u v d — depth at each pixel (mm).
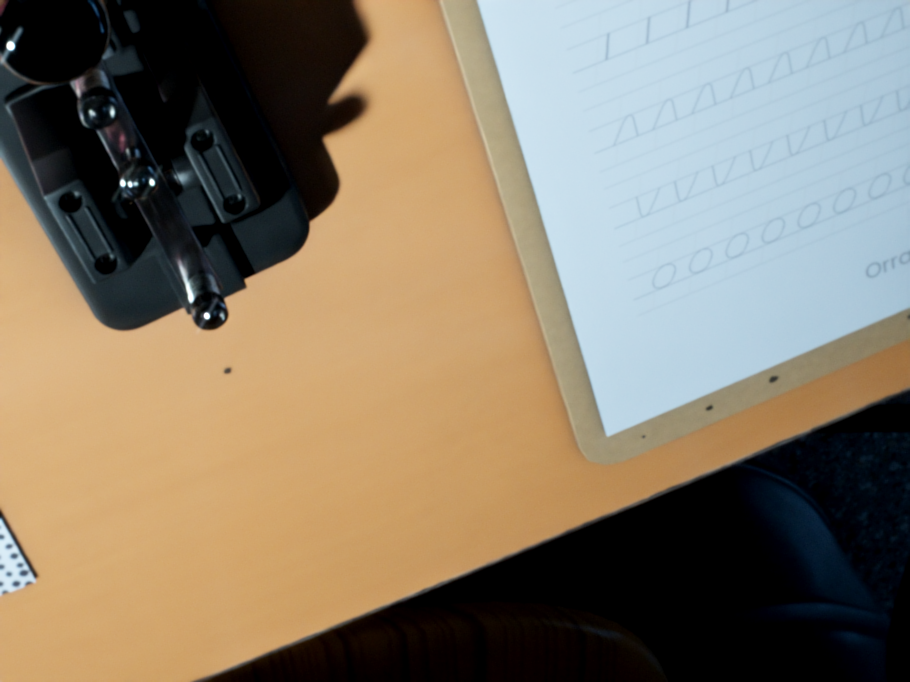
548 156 463
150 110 414
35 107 402
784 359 530
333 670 946
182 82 399
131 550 507
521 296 495
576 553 1556
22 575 499
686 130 471
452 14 434
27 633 514
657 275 497
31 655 520
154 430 485
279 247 450
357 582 540
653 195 481
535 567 1568
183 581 520
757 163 485
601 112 460
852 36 469
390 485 521
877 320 532
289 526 519
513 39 440
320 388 493
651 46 453
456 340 497
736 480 1631
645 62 455
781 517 1607
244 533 516
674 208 485
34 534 494
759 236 500
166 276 442
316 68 436
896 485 1749
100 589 512
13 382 462
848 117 484
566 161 466
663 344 513
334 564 533
